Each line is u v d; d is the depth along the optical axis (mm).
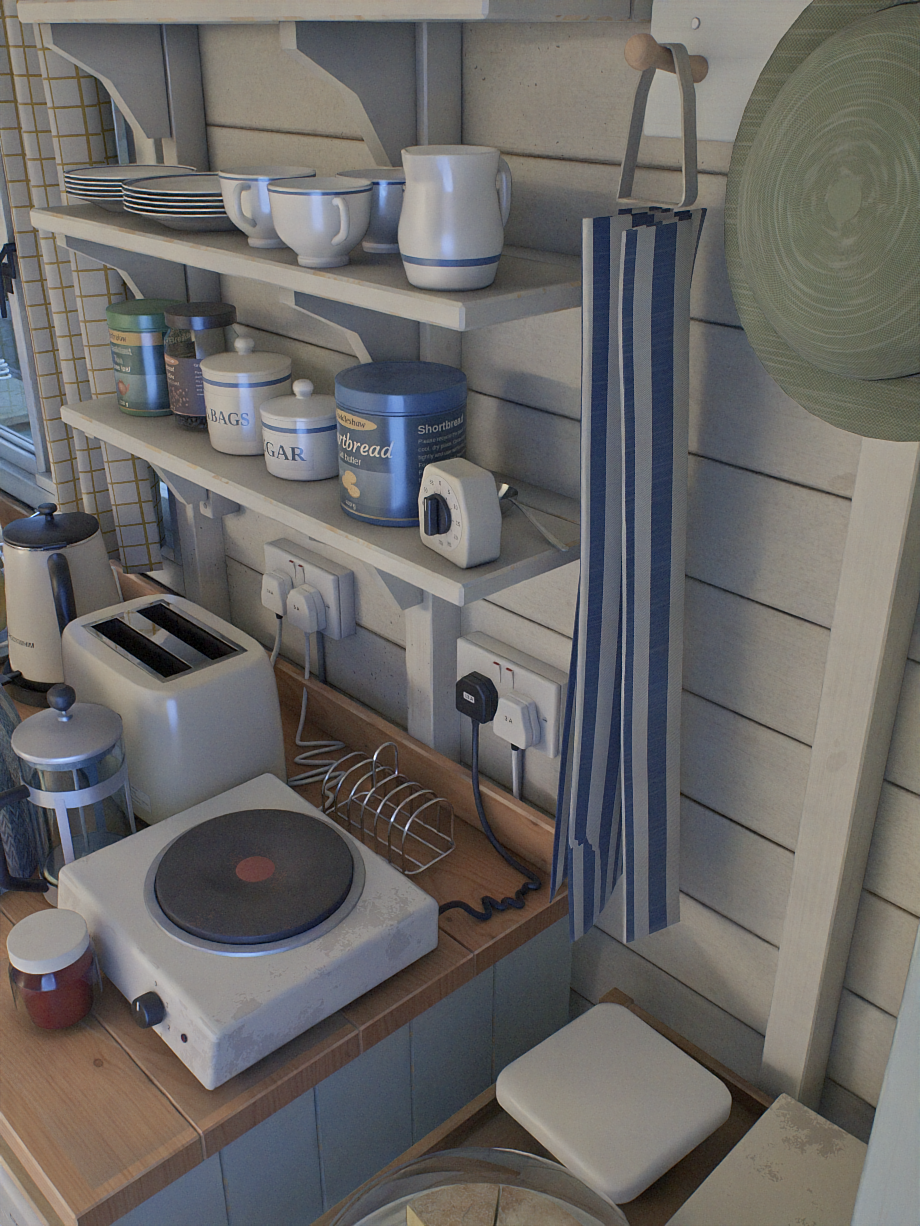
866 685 882
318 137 1218
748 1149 974
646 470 867
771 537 958
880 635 860
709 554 1011
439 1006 1111
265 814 1158
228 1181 980
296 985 979
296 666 1587
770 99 744
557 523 1050
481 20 862
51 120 1333
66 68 1316
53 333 1541
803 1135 987
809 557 938
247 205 1014
